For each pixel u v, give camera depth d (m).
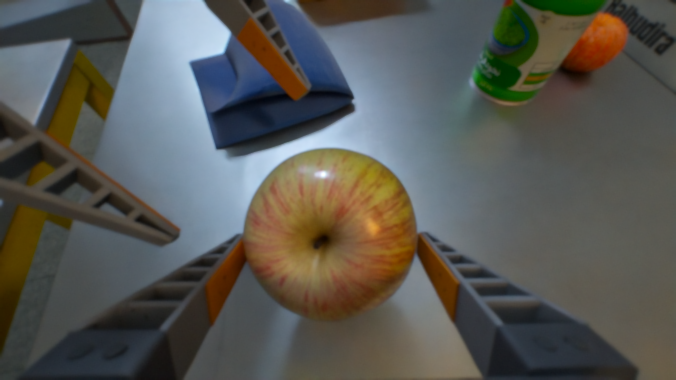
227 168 0.249
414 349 0.175
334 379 0.167
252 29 0.135
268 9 0.142
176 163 0.252
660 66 0.366
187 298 0.080
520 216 0.223
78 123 1.443
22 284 0.273
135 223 0.080
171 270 0.202
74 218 0.080
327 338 0.179
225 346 0.177
